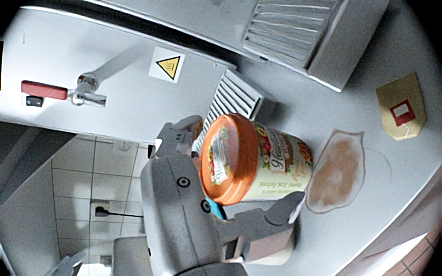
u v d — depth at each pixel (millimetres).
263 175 221
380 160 189
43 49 334
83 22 333
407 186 164
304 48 202
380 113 190
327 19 179
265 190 234
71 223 906
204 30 304
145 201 123
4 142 405
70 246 989
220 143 253
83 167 770
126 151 776
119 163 808
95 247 1045
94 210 889
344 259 204
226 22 306
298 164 247
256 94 337
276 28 255
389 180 179
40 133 556
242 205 385
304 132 282
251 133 215
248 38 316
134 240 814
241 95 380
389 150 183
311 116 275
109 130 460
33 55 333
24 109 377
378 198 185
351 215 207
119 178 847
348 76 215
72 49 351
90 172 792
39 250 646
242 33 322
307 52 197
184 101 474
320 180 247
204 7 286
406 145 170
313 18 194
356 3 170
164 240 104
